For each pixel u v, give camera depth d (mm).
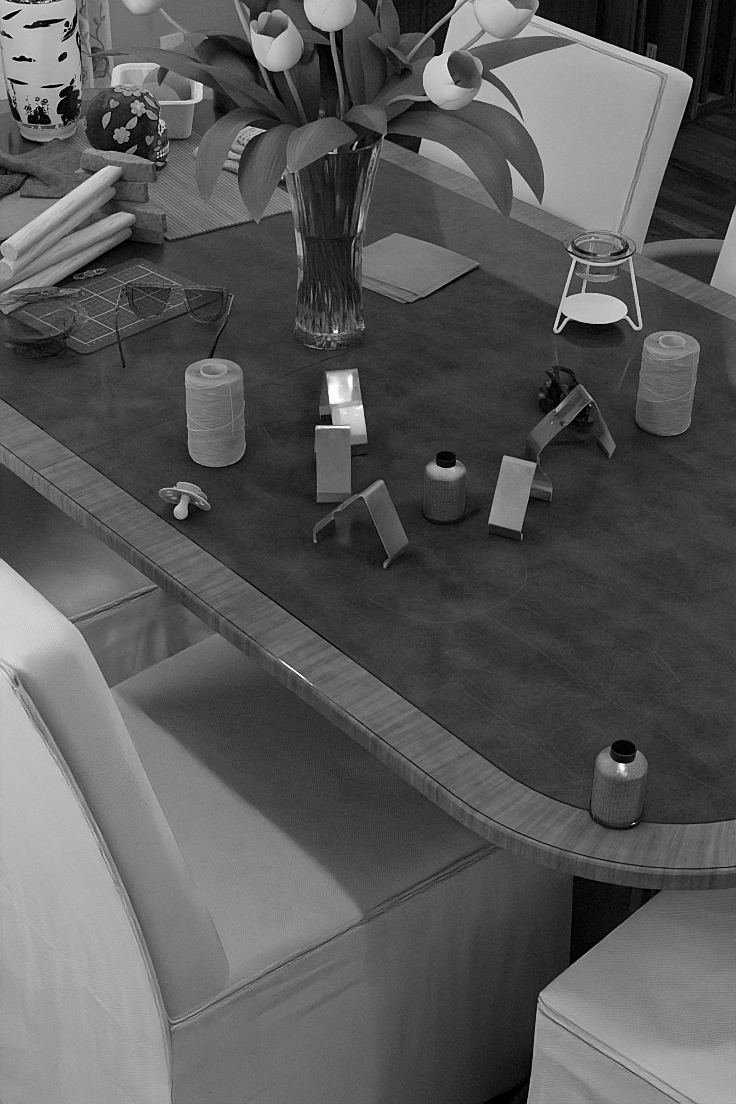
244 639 1801
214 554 1920
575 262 2311
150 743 2067
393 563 1911
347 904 1878
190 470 2061
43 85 2804
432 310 2406
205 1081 1841
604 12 4790
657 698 1727
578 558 1923
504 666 1766
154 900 1660
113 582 2350
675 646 1796
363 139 2153
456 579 1888
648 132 2576
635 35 4774
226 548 1930
